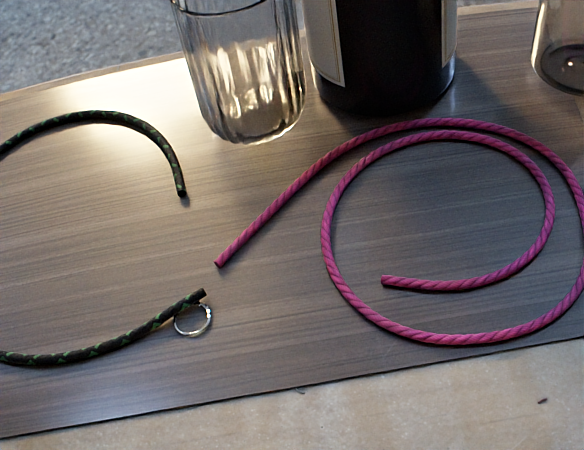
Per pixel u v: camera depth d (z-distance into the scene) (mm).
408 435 396
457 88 515
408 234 454
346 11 429
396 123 490
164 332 413
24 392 389
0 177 461
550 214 461
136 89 504
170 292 426
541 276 446
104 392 393
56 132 482
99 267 431
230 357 409
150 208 454
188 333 412
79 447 378
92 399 390
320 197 464
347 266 441
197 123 489
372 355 415
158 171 468
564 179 481
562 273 447
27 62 1733
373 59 456
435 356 417
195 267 435
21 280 423
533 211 468
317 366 410
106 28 1799
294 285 433
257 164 474
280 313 424
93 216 449
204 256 439
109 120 488
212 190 463
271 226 452
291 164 475
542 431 402
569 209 470
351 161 479
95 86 504
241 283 431
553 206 465
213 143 481
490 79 521
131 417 389
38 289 421
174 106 496
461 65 527
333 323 423
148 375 400
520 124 502
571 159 490
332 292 432
